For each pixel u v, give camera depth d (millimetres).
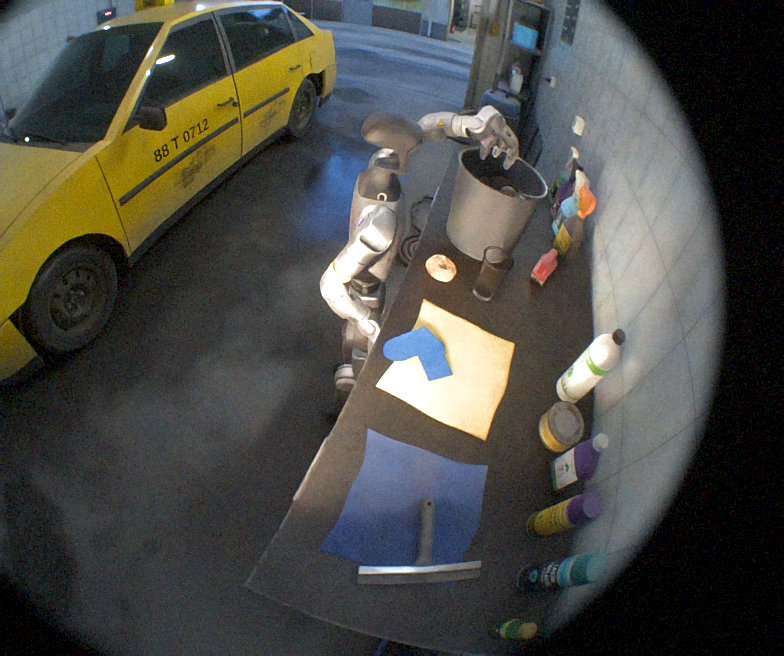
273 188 2854
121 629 929
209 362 1862
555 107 2103
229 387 1776
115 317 2022
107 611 977
